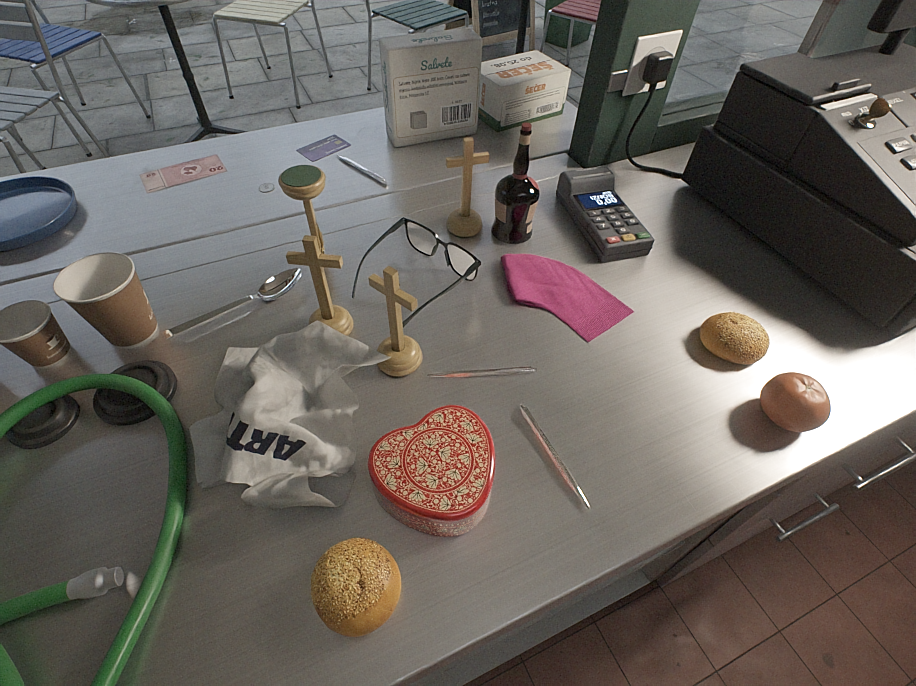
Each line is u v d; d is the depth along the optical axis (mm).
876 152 602
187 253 706
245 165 858
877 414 548
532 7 3336
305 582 429
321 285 556
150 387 523
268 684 381
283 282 661
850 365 592
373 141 917
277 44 3566
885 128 626
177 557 440
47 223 711
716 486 491
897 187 581
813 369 588
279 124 2802
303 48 3525
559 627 1099
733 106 721
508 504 476
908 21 701
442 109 878
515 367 571
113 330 562
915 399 562
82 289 568
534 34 3442
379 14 2735
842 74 670
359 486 485
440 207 787
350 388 560
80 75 3181
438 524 431
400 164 867
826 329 629
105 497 475
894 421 543
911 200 574
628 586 1155
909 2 674
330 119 970
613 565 441
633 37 721
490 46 3602
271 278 660
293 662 391
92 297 581
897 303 594
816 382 513
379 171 852
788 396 506
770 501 780
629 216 724
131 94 3017
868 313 627
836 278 650
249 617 411
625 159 893
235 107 2928
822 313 648
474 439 468
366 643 400
